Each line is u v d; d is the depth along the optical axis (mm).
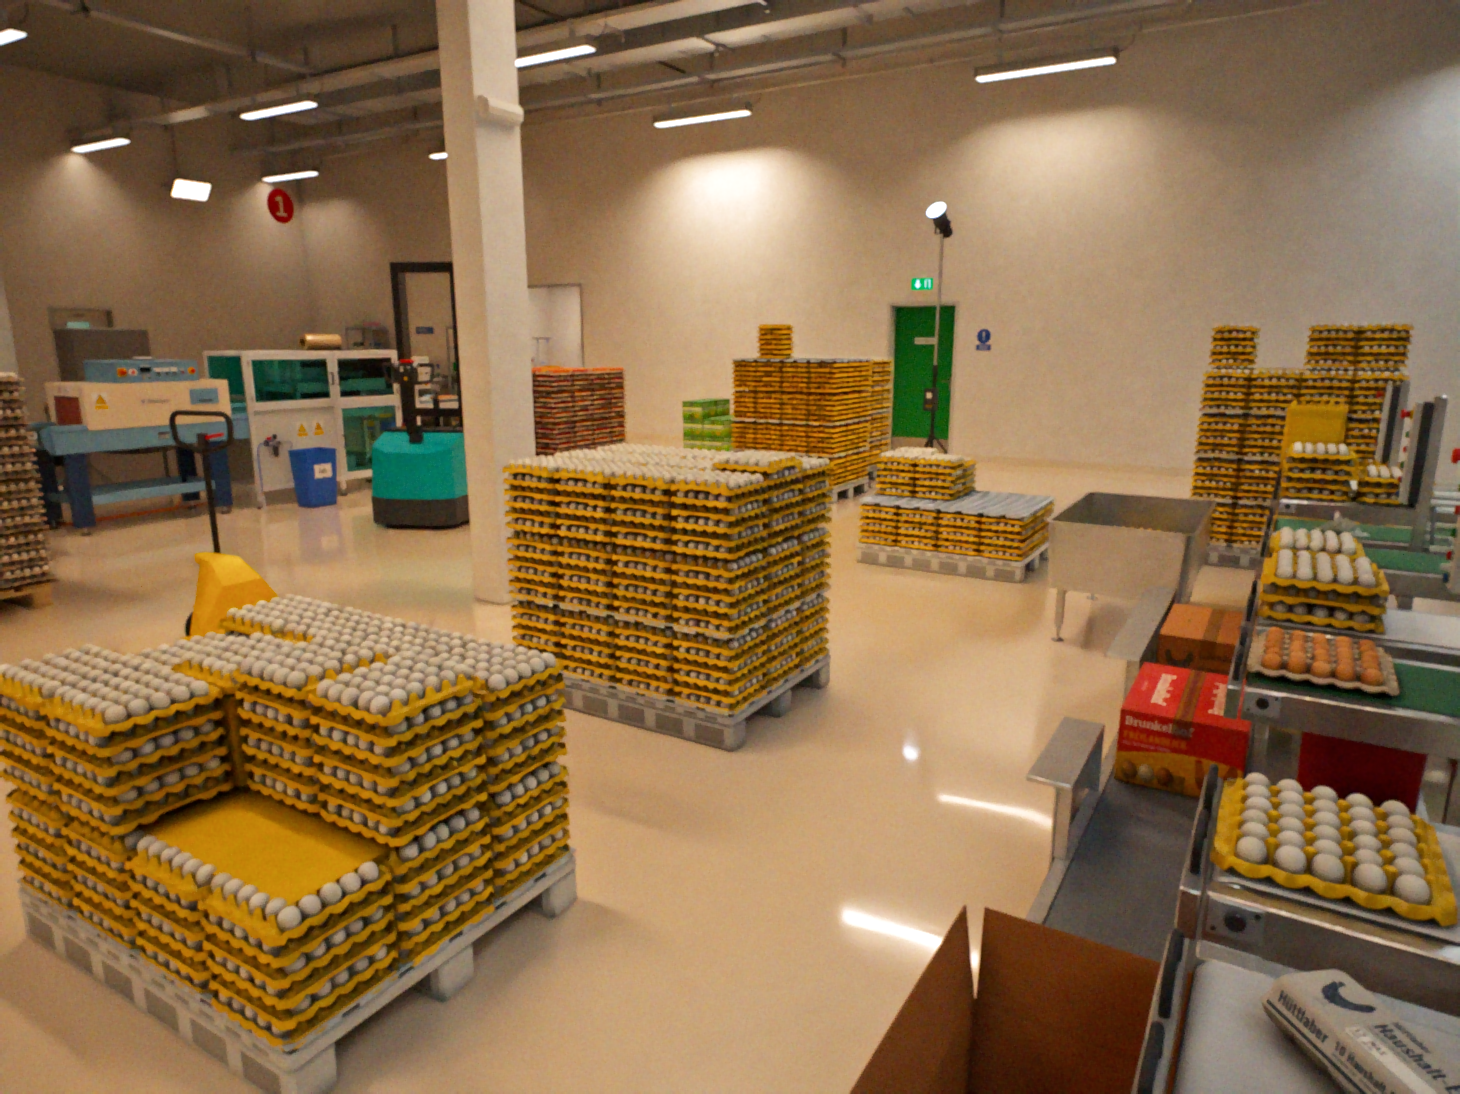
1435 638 2449
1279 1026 1042
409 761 2112
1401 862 1307
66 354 9207
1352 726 2014
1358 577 2509
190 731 2272
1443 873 1332
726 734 3653
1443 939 1227
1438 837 1471
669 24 11164
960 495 6909
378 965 2088
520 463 4009
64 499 7714
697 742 3746
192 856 2115
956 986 1457
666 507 3638
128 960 2227
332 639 2494
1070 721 2692
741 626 3636
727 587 3520
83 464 7597
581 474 3815
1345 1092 956
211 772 2325
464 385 5504
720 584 3536
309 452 8784
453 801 2255
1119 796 2676
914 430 12896
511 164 5340
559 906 2618
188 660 2478
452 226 5312
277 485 9021
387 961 2108
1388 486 4416
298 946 1914
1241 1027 1064
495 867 2402
